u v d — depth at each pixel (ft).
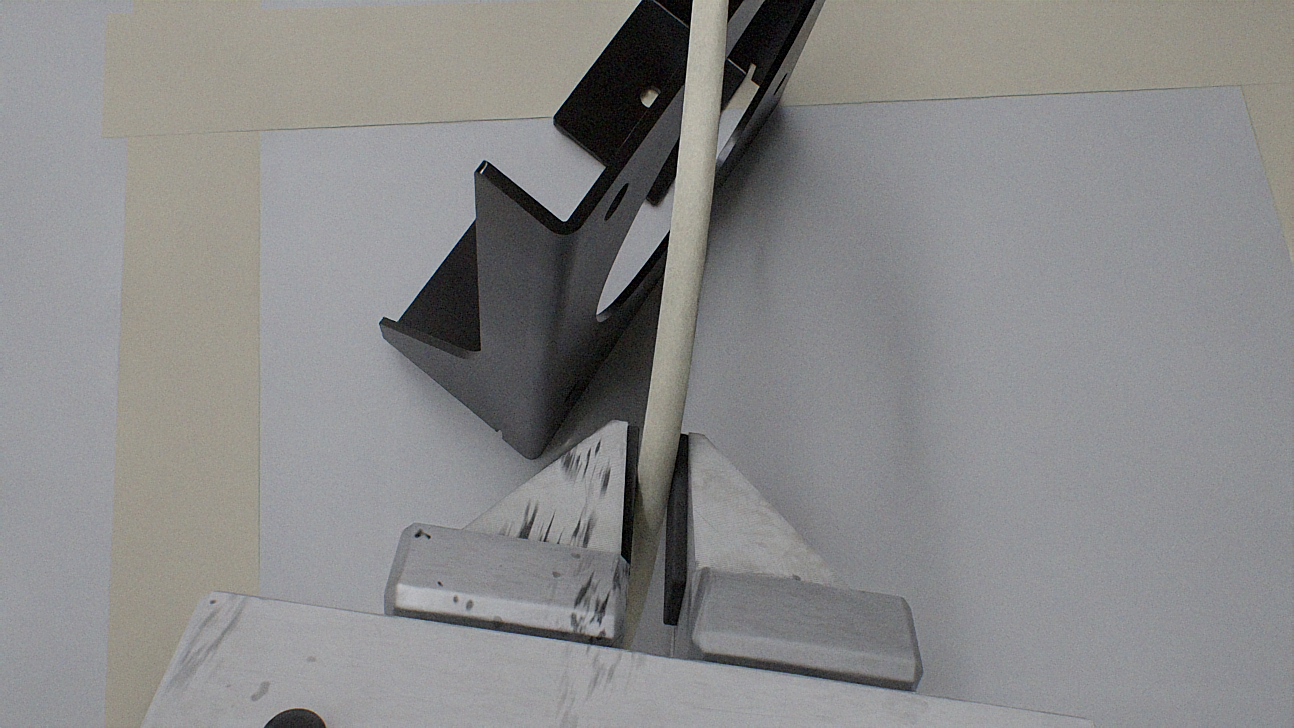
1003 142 1.059
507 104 1.001
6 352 0.880
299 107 0.973
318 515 0.875
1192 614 0.945
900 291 0.998
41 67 0.954
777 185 1.014
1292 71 1.127
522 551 0.403
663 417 0.488
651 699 0.345
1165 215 1.059
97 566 0.842
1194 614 0.945
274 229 0.939
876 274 1.000
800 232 1.003
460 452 0.904
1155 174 1.071
